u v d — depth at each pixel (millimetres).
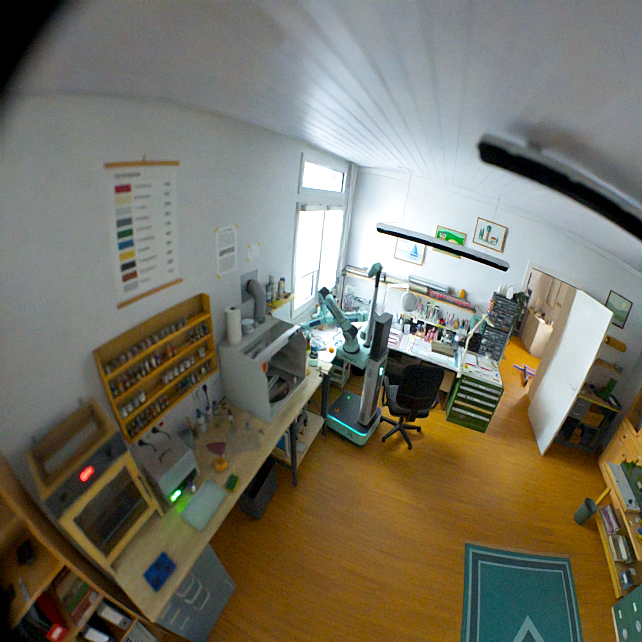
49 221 445
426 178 3004
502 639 1374
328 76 662
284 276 2429
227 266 1635
